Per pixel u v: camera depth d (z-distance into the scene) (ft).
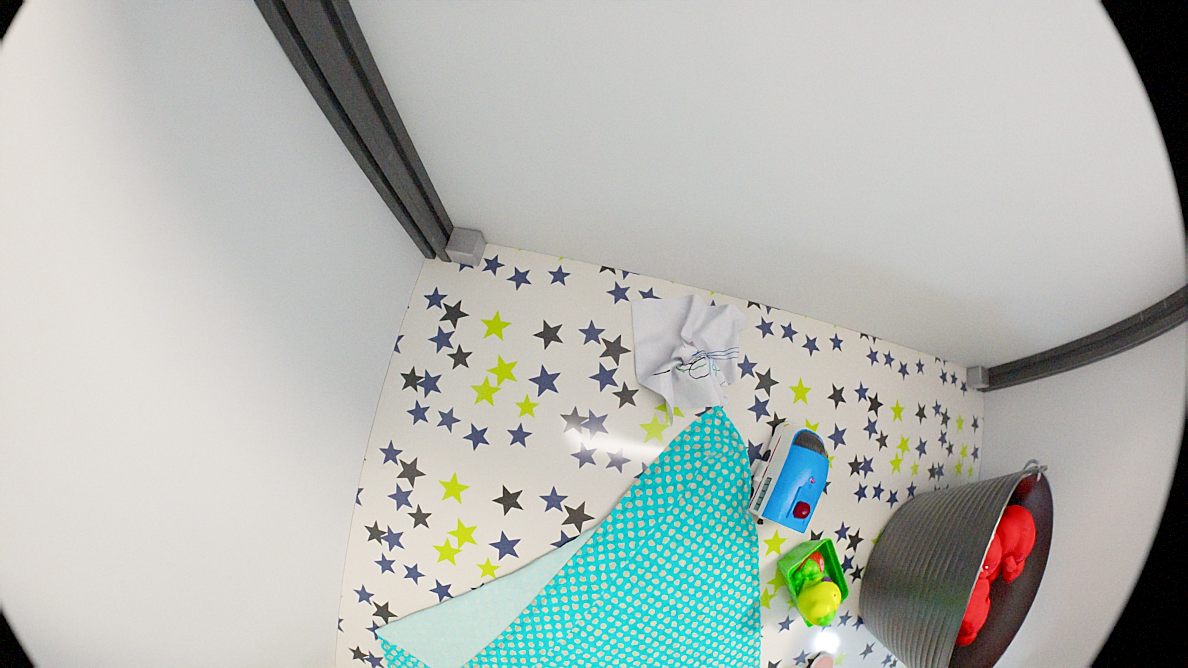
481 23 0.601
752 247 1.174
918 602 0.748
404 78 0.772
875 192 0.731
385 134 0.875
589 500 1.353
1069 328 0.638
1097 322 0.455
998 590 0.666
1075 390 0.642
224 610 0.547
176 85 0.326
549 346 1.518
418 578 1.251
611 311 1.558
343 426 1.200
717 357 1.429
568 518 1.334
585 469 1.387
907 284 1.030
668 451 1.394
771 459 1.299
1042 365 0.907
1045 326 0.753
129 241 0.341
